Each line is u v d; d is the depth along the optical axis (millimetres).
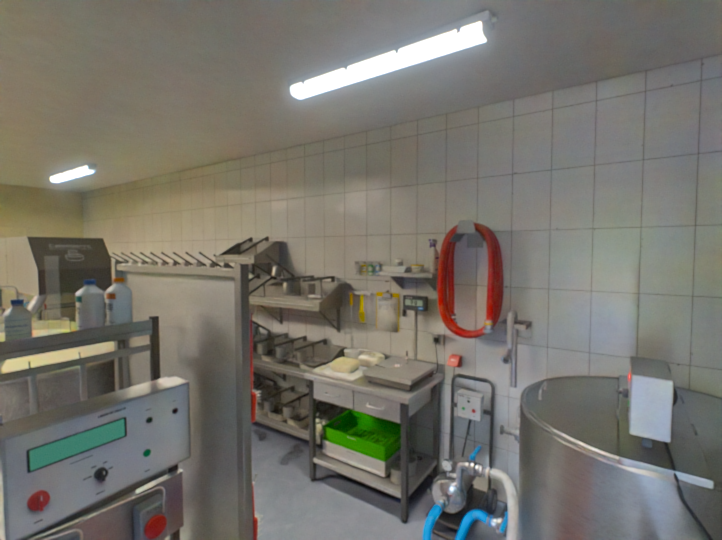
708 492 1248
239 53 2017
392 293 3225
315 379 2928
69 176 4863
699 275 2116
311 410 2999
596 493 1449
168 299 1749
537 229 2574
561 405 1895
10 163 4525
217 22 1743
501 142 2684
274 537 2443
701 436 1576
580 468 1497
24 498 1116
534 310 2605
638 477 1347
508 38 1880
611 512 1410
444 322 2771
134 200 5690
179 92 2511
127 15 1690
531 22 1748
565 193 2471
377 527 2529
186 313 1669
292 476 3103
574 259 2457
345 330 3536
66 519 1359
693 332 2140
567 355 2502
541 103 2530
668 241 2186
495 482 2804
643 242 2251
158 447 1441
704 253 2100
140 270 1825
